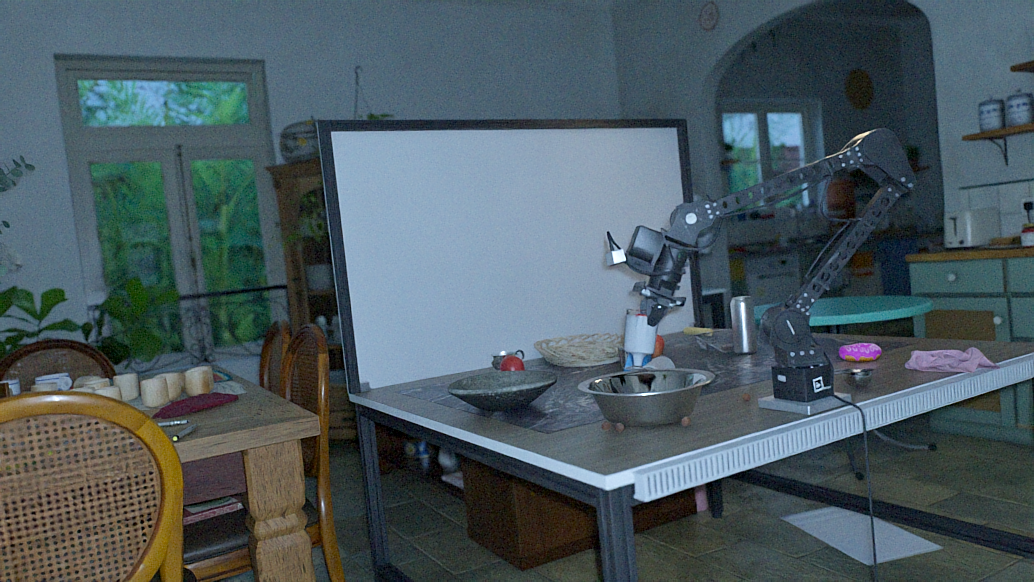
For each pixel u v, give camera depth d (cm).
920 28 819.3
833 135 786.7
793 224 757.6
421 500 370.4
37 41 454.9
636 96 638.2
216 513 218.8
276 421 182.4
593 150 284.3
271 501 182.9
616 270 289.3
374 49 553.8
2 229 446.4
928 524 231.1
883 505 243.2
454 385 192.3
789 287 674.4
